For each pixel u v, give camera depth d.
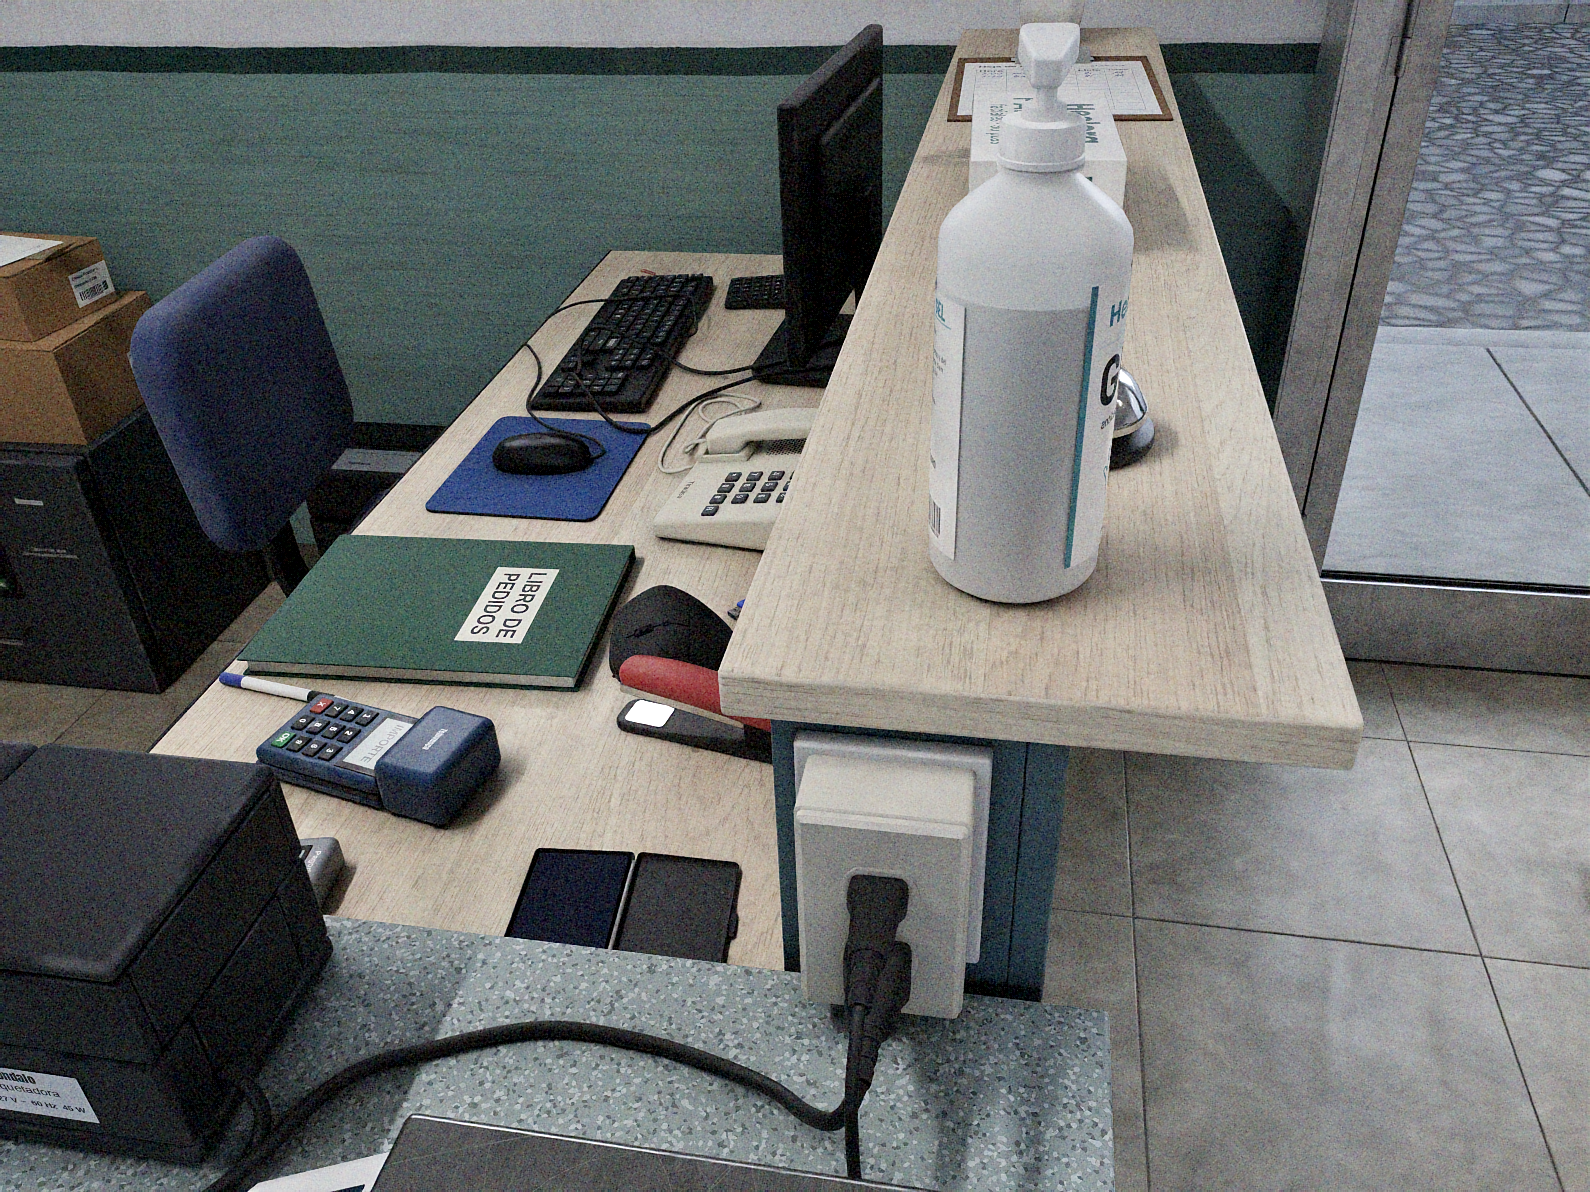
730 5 1.880
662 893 0.863
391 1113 0.564
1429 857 1.890
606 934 0.829
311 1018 0.609
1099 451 0.536
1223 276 0.915
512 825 0.932
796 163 1.300
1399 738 2.117
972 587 0.567
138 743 2.225
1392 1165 1.486
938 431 0.547
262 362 1.635
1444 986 1.695
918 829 0.514
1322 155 1.702
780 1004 0.606
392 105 2.057
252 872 0.561
